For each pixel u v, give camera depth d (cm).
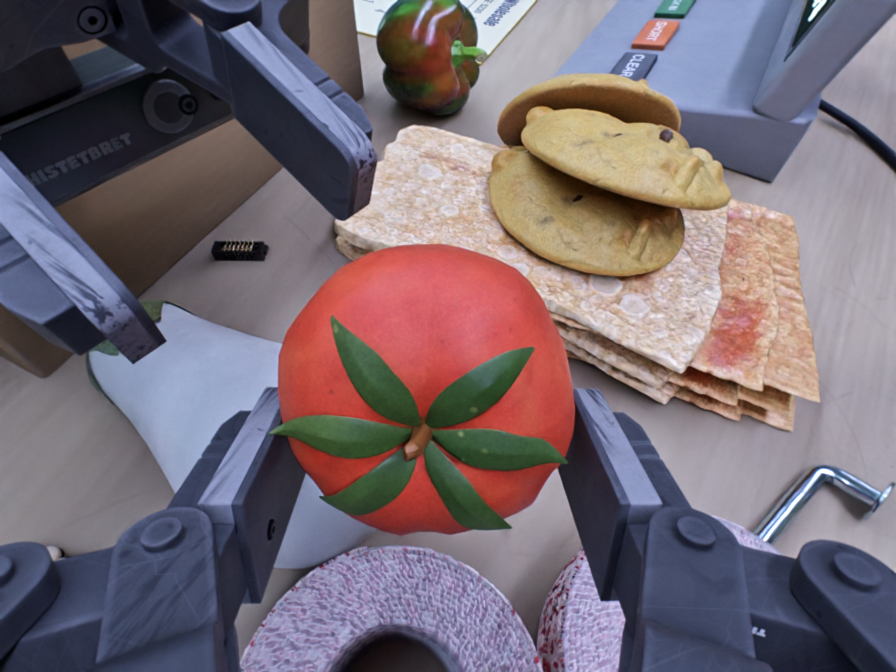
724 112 34.2
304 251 30.9
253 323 27.7
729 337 24.0
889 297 30.2
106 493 22.2
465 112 40.2
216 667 5.0
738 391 24.0
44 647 6.3
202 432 16.3
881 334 28.5
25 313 7.5
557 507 22.4
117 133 17.3
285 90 9.7
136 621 5.9
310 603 16.3
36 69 14.5
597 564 8.9
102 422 24.1
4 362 25.9
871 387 26.5
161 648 5.1
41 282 7.7
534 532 21.8
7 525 21.3
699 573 6.6
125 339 8.1
